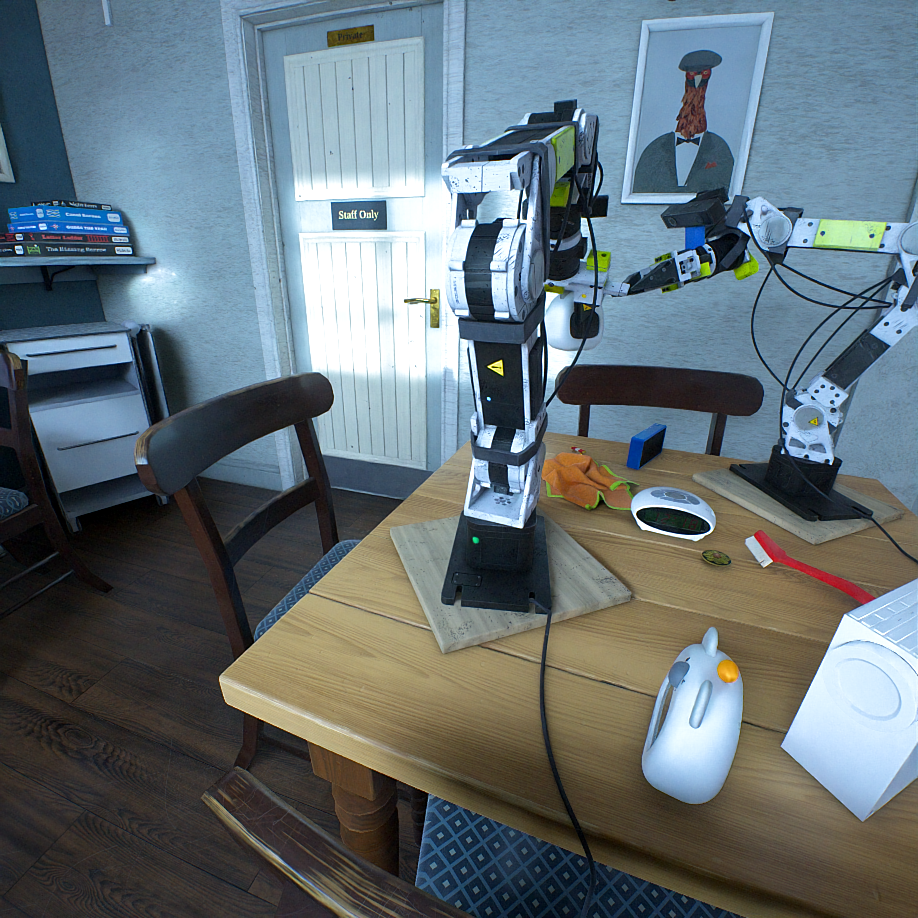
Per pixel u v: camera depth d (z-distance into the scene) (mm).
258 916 824
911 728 291
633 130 1401
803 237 681
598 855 333
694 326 1592
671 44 1309
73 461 1920
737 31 1252
